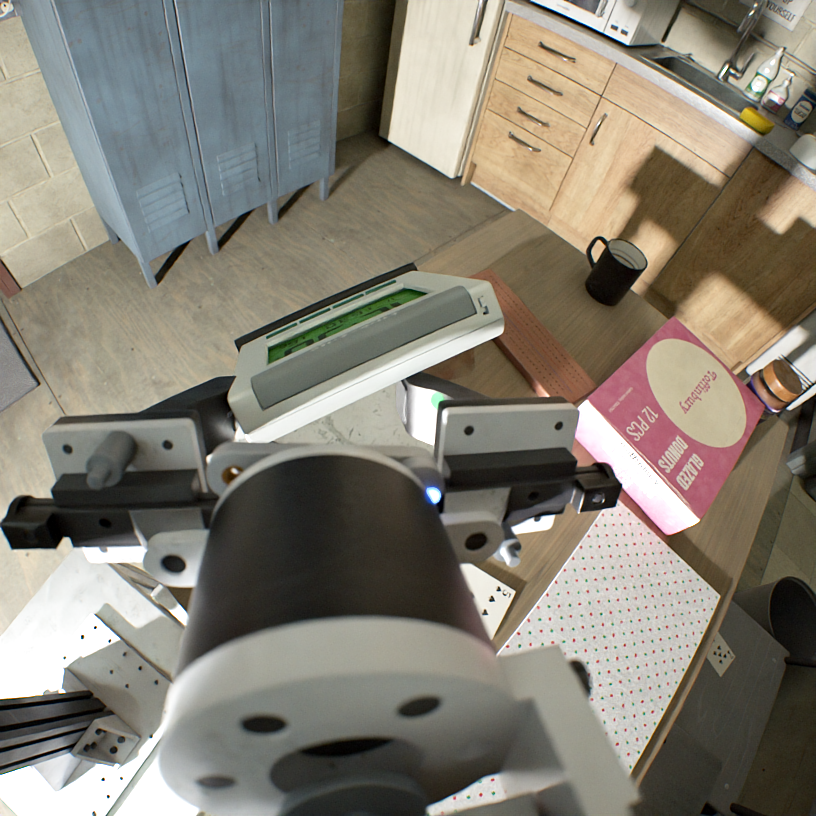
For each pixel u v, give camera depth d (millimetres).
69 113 1043
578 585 506
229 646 51
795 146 1104
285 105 1370
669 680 462
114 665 592
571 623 483
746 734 700
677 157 1393
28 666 567
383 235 1874
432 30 1631
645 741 424
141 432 105
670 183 1472
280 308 1590
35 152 1177
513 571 507
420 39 1696
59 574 646
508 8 1395
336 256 1766
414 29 1678
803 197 1164
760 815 576
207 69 1076
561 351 662
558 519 548
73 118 1041
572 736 51
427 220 1976
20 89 1010
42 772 419
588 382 641
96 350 1385
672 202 1512
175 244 1454
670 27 1461
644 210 1615
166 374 1387
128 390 1336
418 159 2244
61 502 100
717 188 1358
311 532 67
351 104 2098
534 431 129
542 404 130
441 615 59
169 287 1563
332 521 70
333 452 90
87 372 1340
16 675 555
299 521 70
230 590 60
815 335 1524
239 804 58
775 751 772
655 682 459
